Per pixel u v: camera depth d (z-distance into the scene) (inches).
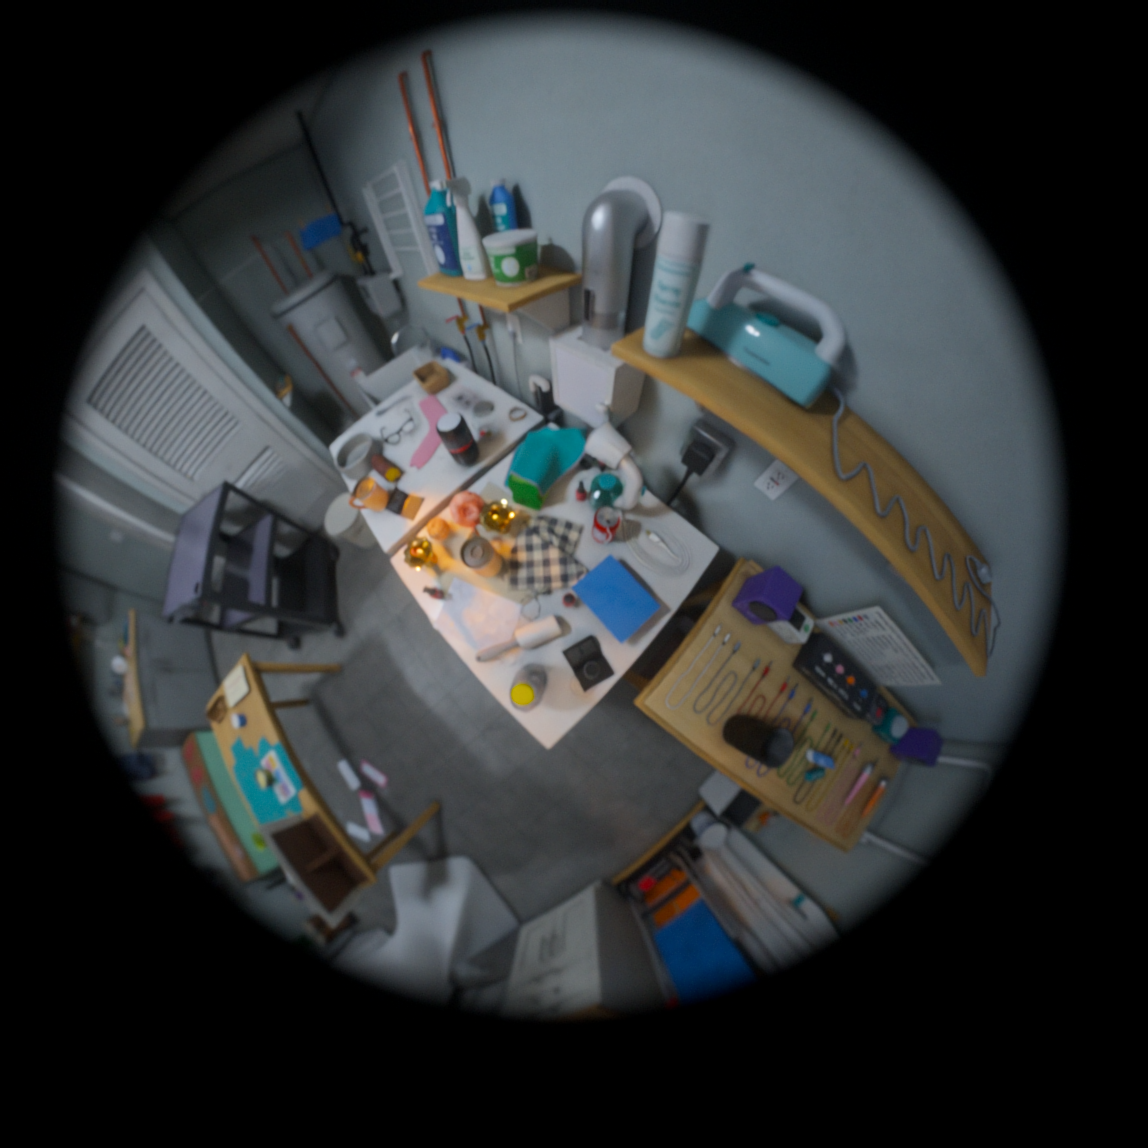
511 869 35.19
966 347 4.37
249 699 27.55
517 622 26.50
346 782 43.11
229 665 53.91
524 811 42.88
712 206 10.20
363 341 62.42
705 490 31.17
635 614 24.16
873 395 11.02
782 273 10.71
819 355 10.58
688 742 23.79
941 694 12.80
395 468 33.79
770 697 24.22
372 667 57.73
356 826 37.07
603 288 17.35
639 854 36.12
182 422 27.66
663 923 19.88
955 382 5.88
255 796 18.98
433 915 20.69
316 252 44.65
